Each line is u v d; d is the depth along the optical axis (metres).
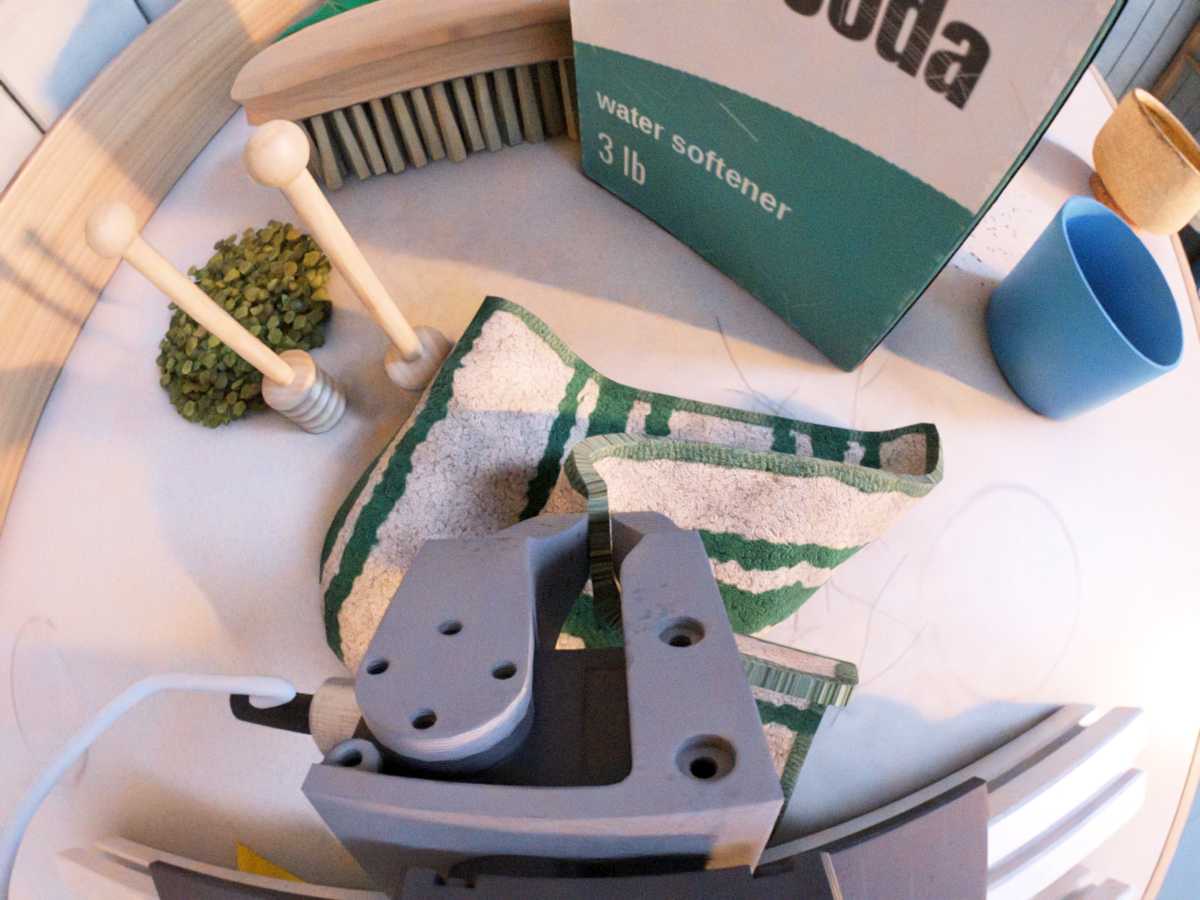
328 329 0.184
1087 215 0.127
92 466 0.172
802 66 0.093
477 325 0.138
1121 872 0.085
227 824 0.124
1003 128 0.067
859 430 0.156
